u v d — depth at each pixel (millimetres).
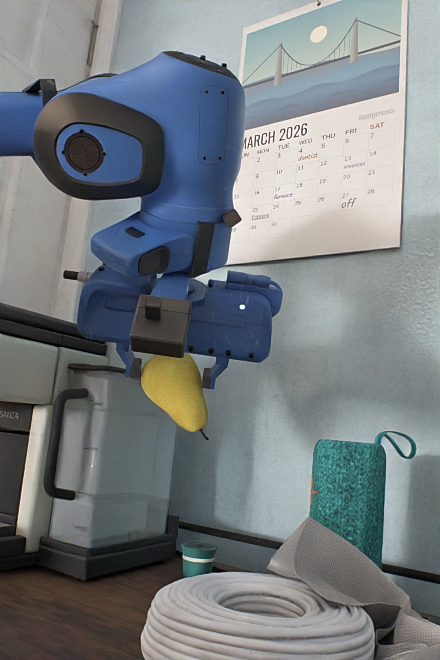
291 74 900
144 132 444
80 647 437
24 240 1057
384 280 751
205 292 563
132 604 554
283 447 784
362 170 794
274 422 800
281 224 850
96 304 557
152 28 1120
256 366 834
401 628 415
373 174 783
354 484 519
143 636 405
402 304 731
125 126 440
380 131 791
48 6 1115
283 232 845
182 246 492
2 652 414
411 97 781
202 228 488
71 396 634
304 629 350
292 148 869
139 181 460
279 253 841
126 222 515
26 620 483
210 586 448
